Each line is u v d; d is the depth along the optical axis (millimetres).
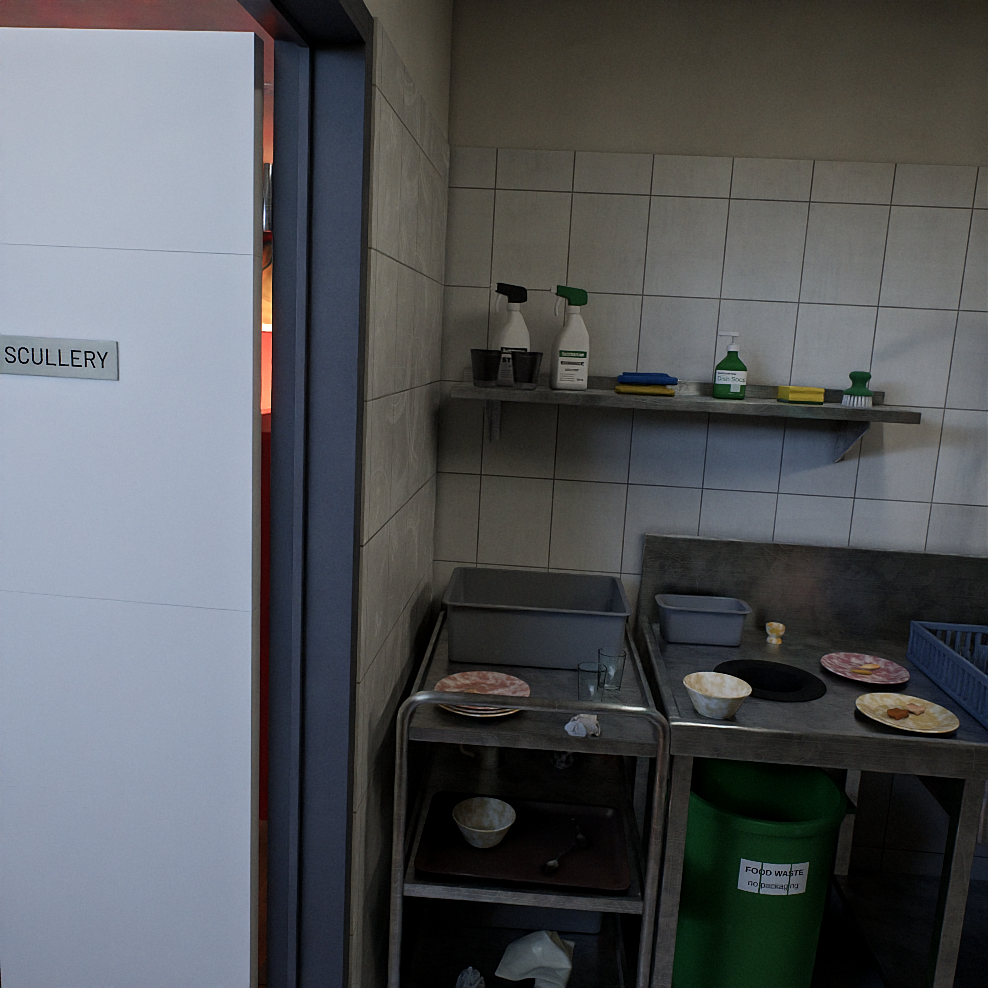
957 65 2156
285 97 1326
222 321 1347
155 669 1457
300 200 1338
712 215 2251
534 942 2056
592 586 2344
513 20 2217
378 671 1739
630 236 2275
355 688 1522
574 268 2299
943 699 1980
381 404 1599
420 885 1736
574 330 2175
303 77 1307
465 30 2229
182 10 3262
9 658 1483
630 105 2229
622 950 2082
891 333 2265
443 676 1987
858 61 2171
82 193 1338
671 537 2366
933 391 2281
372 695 1692
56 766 1507
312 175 1342
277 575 1454
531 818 2028
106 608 1448
